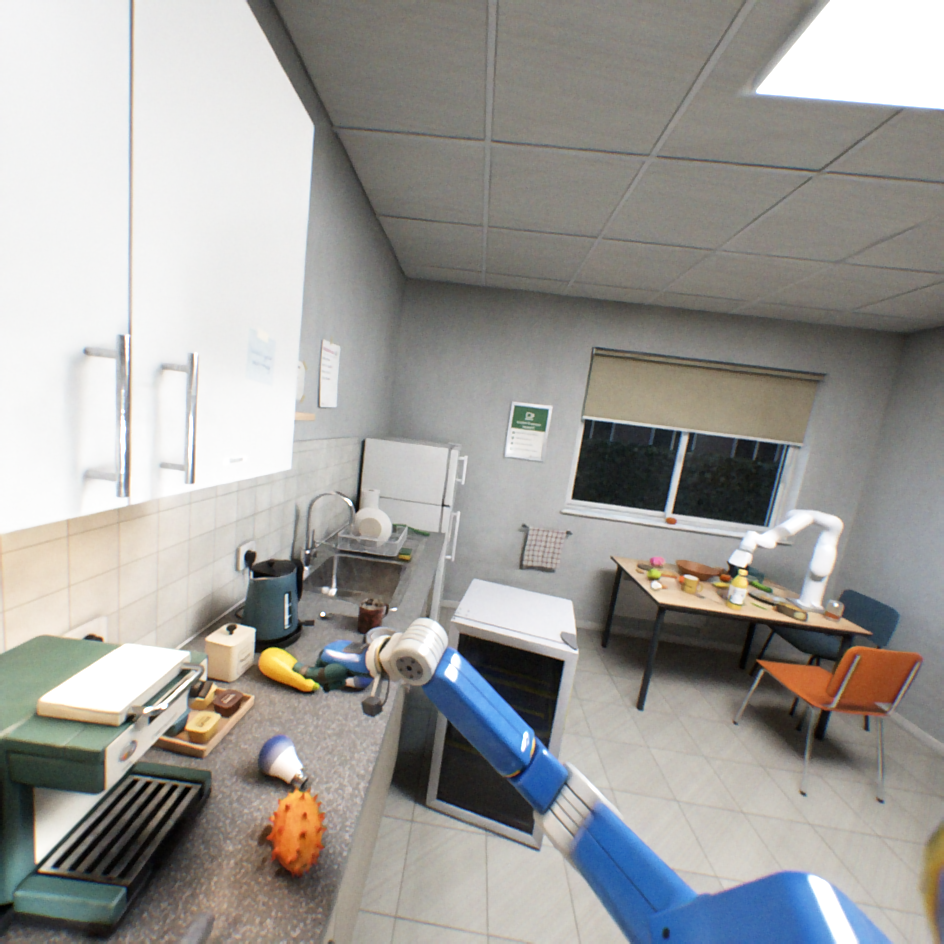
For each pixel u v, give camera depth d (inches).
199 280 20.32
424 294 117.80
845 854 63.83
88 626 29.54
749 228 70.13
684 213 68.37
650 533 123.06
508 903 51.29
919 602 98.48
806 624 84.96
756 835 65.10
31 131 12.47
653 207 67.81
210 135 19.73
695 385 117.62
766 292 95.53
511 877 54.32
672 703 96.53
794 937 9.21
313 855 21.73
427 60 45.66
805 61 38.79
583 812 19.89
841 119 46.36
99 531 29.93
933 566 96.60
